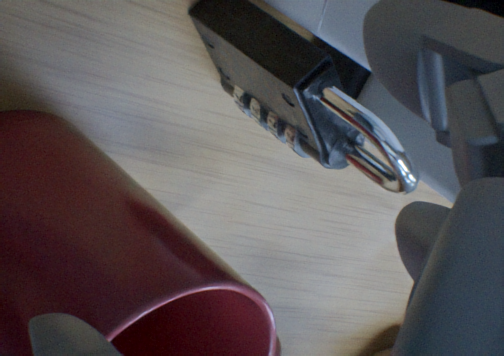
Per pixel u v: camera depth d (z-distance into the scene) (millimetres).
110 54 366
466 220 177
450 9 244
